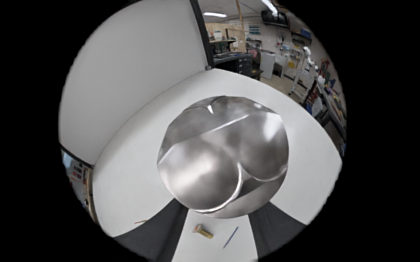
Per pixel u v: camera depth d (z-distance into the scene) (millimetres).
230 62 1103
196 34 348
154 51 312
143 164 230
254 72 1537
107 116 329
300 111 190
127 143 318
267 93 291
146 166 223
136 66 307
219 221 101
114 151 316
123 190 168
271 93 286
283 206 68
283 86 1569
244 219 89
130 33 132
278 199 88
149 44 261
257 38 1643
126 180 196
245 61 1039
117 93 317
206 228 92
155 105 444
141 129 347
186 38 346
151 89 468
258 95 295
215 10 924
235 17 1292
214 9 853
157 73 423
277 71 2074
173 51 377
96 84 167
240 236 57
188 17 217
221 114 52
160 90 514
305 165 95
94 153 301
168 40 304
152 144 274
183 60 459
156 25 184
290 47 834
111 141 395
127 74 299
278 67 1765
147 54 300
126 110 425
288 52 1062
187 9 156
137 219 96
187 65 501
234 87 361
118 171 226
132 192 165
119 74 261
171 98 434
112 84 261
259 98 284
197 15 208
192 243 58
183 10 156
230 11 911
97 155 335
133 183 188
